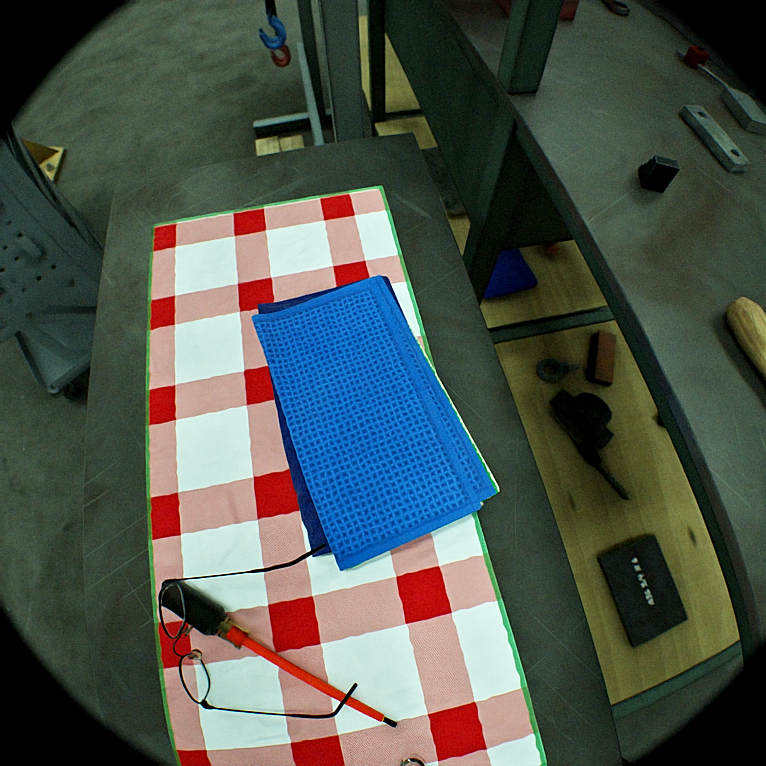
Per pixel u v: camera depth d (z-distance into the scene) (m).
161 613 0.296
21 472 1.123
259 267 0.503
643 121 0.428
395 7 0.971
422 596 0.358
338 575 0.365
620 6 0.565
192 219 0.536
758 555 0.243
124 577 0.358
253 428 0.420
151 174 1.641
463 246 1.214
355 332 0.444
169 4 2.442
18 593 0.976
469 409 0.432
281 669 0.331
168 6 2.424
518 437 0.420
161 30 2.237
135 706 0.311
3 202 0.702
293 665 0.324
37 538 1.047
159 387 0.437
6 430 1.176
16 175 0.688
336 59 0.533
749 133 0.438
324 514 0.368
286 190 0.559
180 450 0.409
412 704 0.322
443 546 0.376
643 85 0.462
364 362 0.429
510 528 0.384
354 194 0.555
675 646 0.785
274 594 0.357
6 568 1.001
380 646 0.341
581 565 0.861
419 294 0.490
